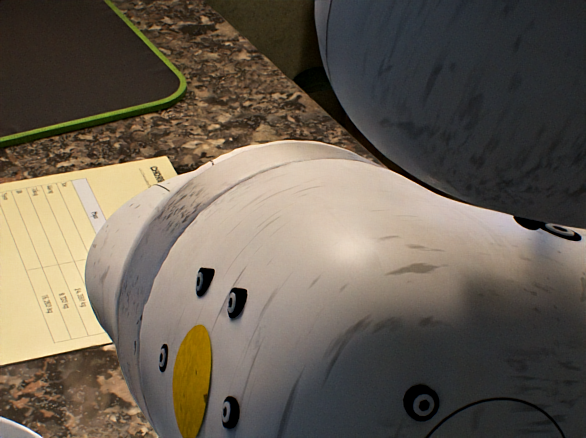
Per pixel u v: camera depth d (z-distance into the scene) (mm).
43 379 681
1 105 871
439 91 207
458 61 203
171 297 295
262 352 251
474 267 252
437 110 209
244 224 285
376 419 240
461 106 206
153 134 858
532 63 198
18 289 733
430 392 240
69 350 696
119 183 813
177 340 284
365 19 212
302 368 245
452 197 1679
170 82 899
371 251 251
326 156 318
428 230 258
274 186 298
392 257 249
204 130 863
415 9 204
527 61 198
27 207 791
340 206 268
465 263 252
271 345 250
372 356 241
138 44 937
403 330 242
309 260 254
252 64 929
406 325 242
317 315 246
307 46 1799
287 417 245
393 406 240
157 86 895
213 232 295
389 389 240
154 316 302
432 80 207
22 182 811
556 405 249
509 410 244
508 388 244
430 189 1717
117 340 334
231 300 262
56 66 911
